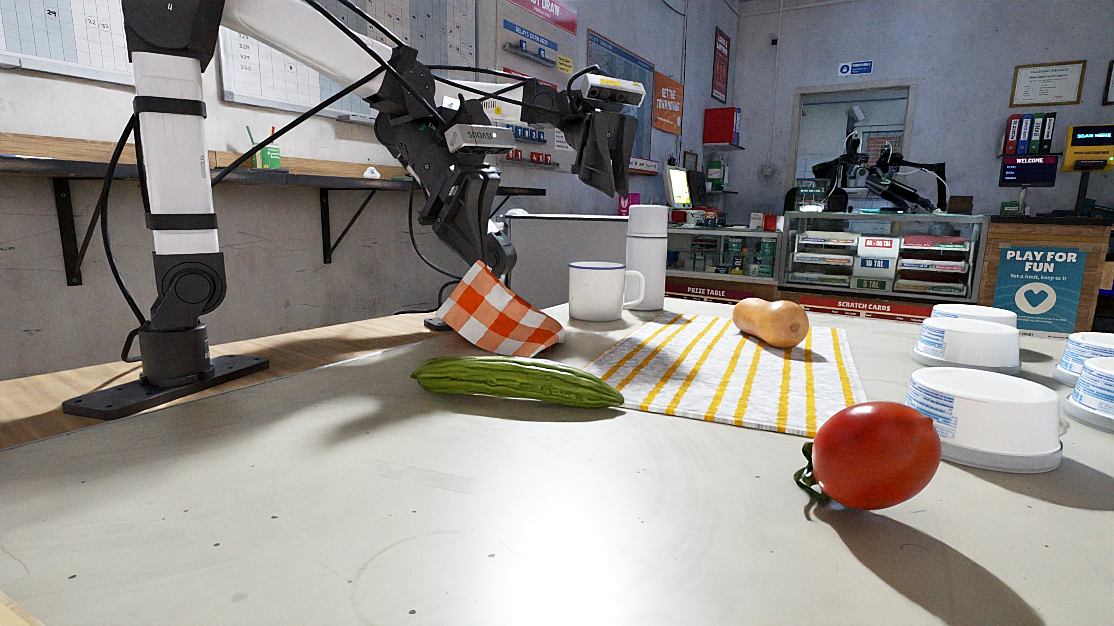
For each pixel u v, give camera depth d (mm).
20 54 1351
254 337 1934
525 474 375
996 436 393
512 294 723
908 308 2884
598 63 3650
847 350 708
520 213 1979
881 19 5390
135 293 1622
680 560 288
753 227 3432
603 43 3674
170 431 432
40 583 261
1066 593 269
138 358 697
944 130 5265
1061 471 396
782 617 249
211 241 612
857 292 2994
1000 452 393
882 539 310
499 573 275
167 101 574
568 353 683
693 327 824
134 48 549
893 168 3250
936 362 642
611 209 4052
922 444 295
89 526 306
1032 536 316
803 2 5703
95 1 1459
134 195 1593
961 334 625
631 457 404
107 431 430
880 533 315
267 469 375
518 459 397
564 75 3334
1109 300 4832
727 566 284
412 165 738
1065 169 2568
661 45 4453
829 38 5632
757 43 5976
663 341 735
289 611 246
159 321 590
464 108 676
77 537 296
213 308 622
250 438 423
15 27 1339
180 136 589
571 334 783
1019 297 2648
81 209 1496
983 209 5202
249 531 305
